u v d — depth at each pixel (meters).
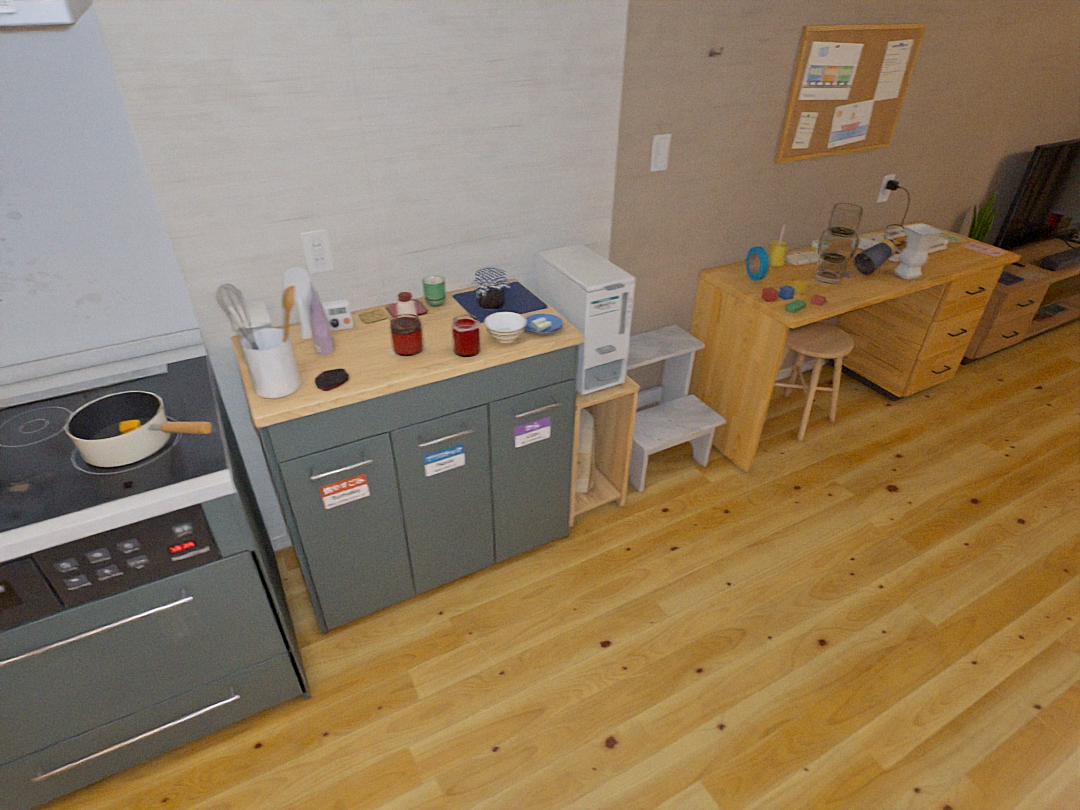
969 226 3.345
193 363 1.638
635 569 2.184
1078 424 2.925
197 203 1.566
